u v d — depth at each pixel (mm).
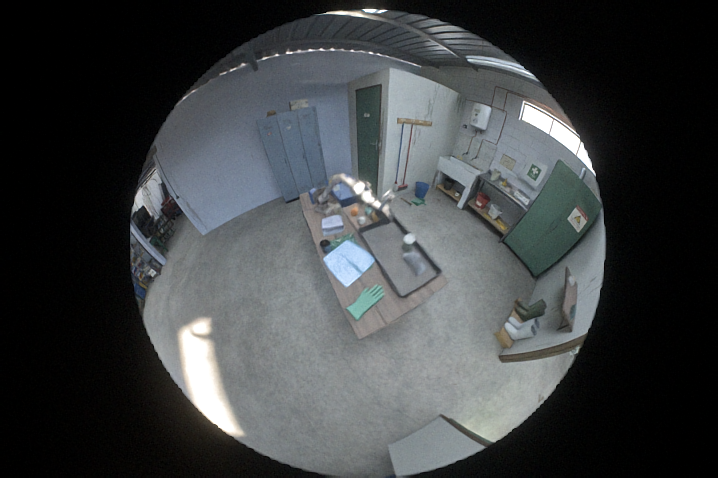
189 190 1460
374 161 2377
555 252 1084
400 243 1060
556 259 1075
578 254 609
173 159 807
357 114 2077
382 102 1449
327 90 1740
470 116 1629
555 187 847
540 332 658
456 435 315
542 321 746
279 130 1654
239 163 1921
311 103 1829
